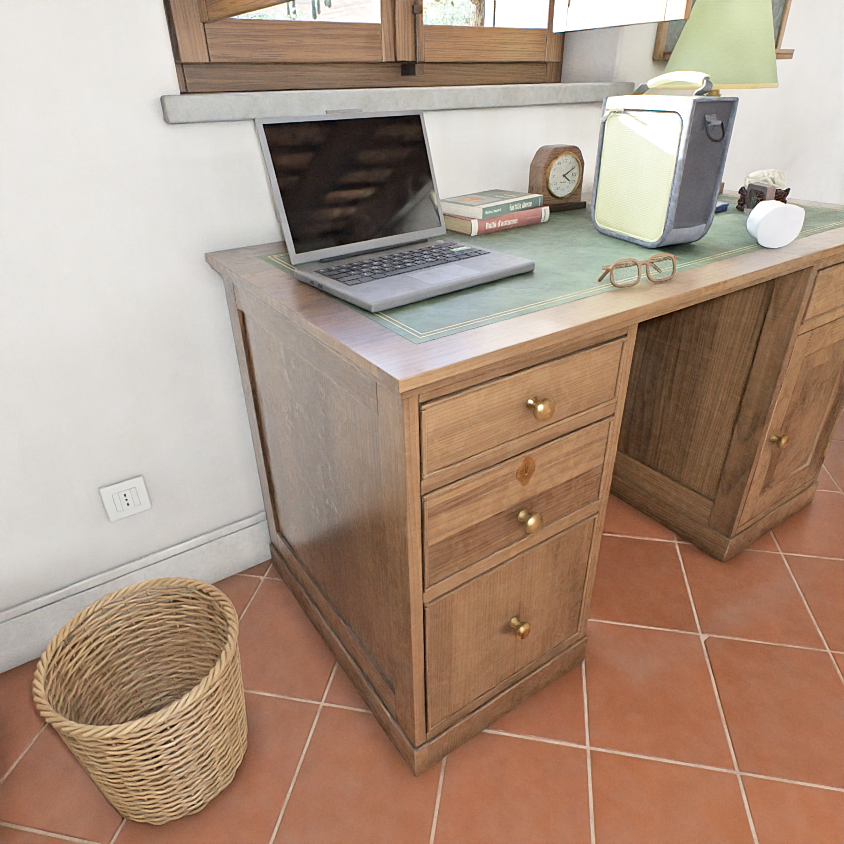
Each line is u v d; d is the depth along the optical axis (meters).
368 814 0.982
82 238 1.018
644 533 1.570
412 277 0.894
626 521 1.614
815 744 1.069
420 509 0.770
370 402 0.752
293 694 1.176
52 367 1.071
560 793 1.005
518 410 0.800
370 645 1.065
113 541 1.270
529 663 1.111
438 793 1.010
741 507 1.401
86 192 0.995
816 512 1.633
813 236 1.146
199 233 1.120
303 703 1.159
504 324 0.767
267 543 1.488
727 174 1.971
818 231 1.180
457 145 1.355
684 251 1.066
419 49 1.368
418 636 0.879
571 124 1.517
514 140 1.438
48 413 1.098
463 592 0.898
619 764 1.045
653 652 1.247
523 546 0.941
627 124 1.070
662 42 1.552
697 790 1.005
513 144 1.441
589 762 1.051
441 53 1.412
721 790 1.004
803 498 1.615
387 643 0.986
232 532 1.423
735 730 1.095
